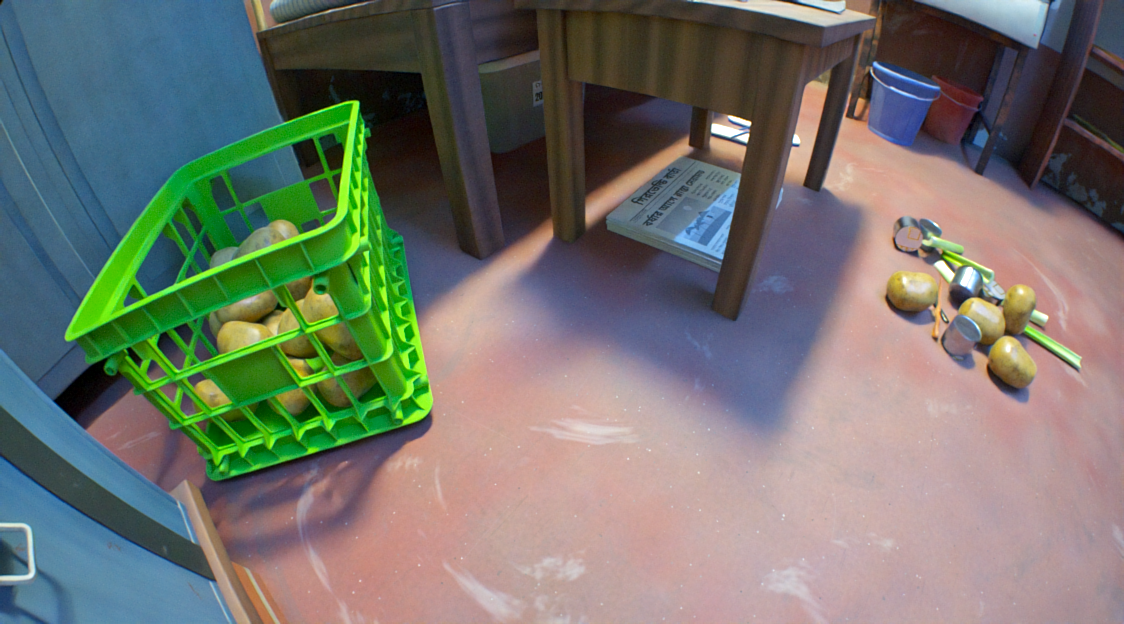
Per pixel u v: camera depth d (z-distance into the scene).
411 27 0.495
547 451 0.494
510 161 1.018
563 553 0.411
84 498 0.156
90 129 0.360
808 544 0.391
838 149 1.072
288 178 0.688
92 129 0.363
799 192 0.884
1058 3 0.641
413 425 0.523
